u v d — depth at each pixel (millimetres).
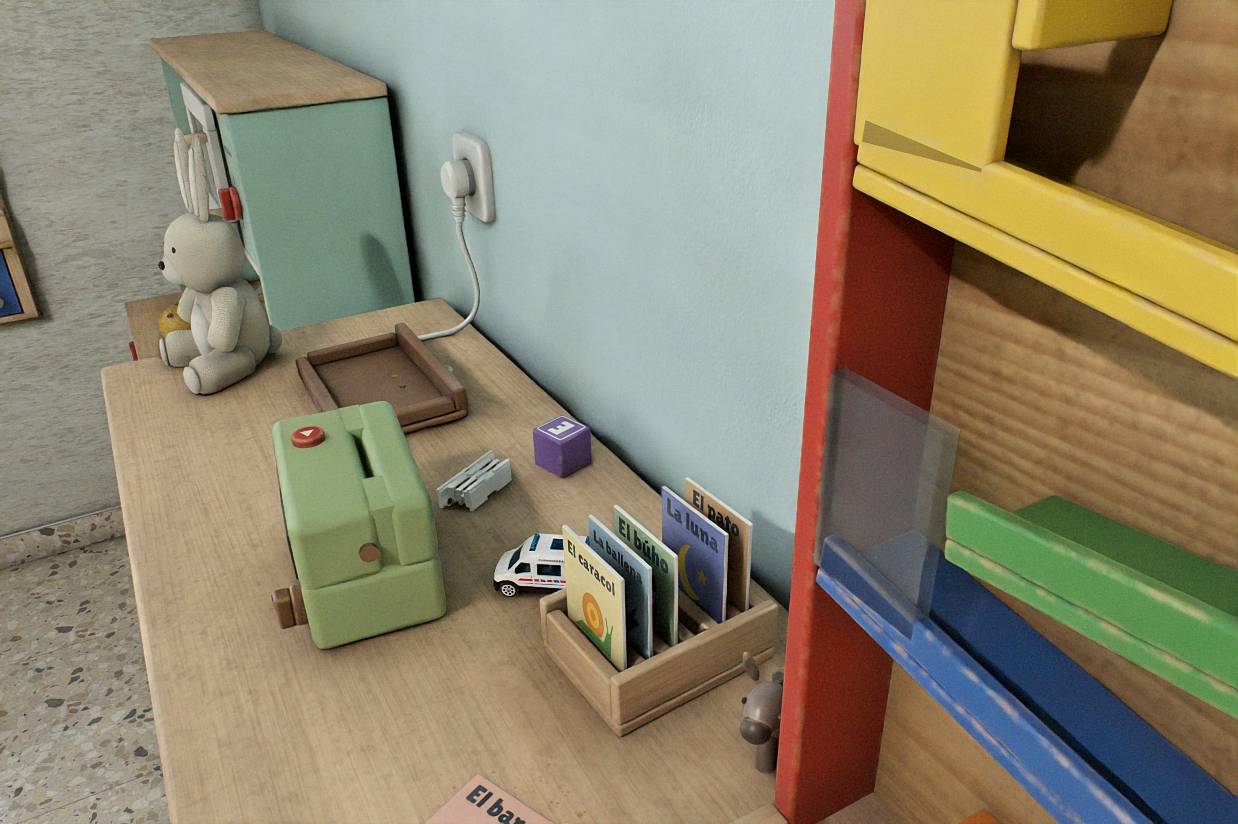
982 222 256
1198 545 278
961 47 246
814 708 407
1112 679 318
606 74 690
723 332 638
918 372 351
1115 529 294
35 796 1455
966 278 330
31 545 1982
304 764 517
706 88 585
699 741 524
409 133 1152
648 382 754
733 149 576
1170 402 275
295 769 514
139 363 994
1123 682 314
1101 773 292
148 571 675
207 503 751
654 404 754
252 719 547
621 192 715
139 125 1782
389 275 1228
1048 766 282
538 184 848
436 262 1186
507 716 544
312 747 527
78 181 1770
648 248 700
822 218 311
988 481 345
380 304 1238
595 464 788
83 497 2007
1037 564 267
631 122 676
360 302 1223
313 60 1317
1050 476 319
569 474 773
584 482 764
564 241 829
